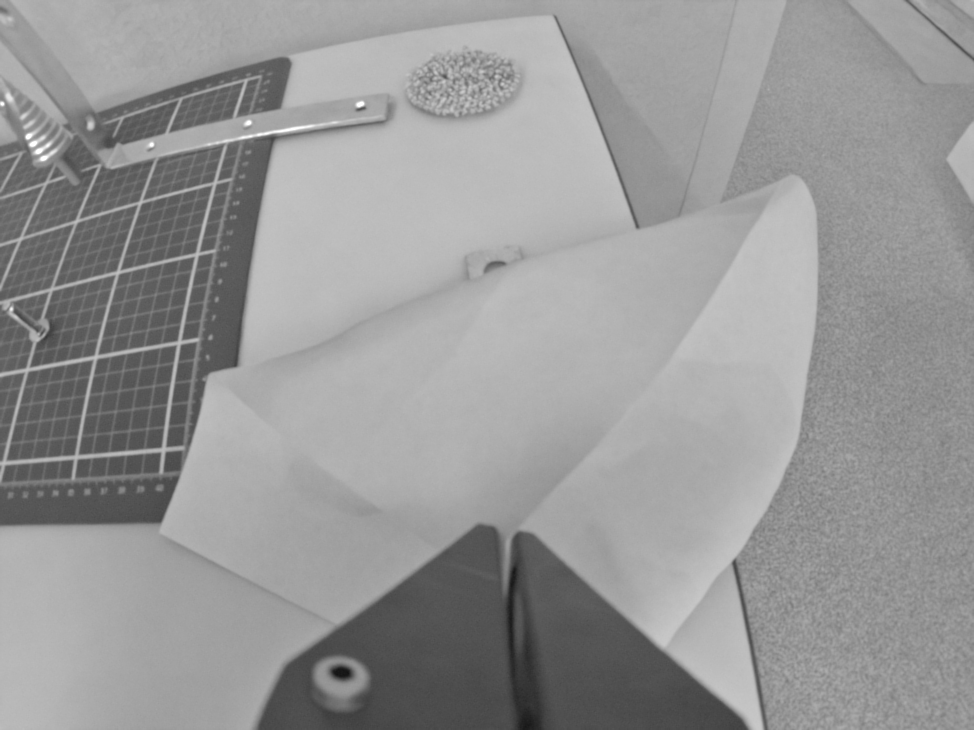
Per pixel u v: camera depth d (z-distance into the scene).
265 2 0.319
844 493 0.868
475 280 0.154
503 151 0.265
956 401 0.922
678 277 0.130
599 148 0.263
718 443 0.179
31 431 0.207
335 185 0.263
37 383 0.219
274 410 0.142
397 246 0.241
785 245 0.202
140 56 0.330
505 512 0.104
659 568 0.153
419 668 0.057
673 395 0.193
